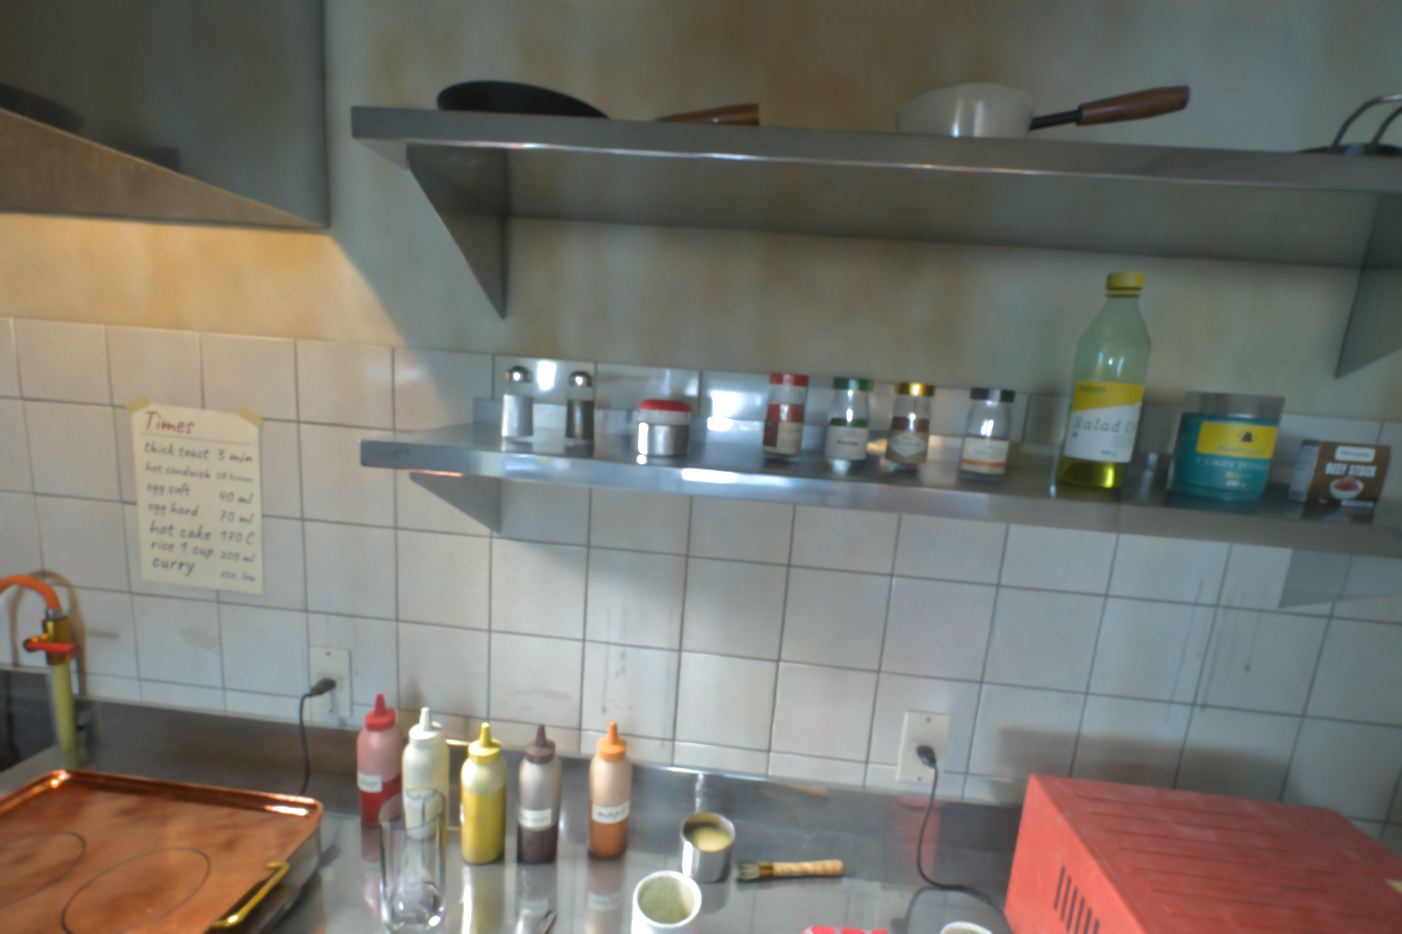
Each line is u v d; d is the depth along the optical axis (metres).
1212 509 0.606
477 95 0.618
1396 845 0.922
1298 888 0.629
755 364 0.878
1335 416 0.830
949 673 0.931
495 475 0.644
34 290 0.945
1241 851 0.677
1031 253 0.825
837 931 0.793
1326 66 0.762
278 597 0.998
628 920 0.793
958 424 0.867
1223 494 0.677
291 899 0.726
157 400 0.956
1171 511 0.596
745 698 0.964
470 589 0.969
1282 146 0.780
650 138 0.575
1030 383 0.853
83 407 0.967
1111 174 0.550
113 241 0.921
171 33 0.636
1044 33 0.779
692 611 0.946
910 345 0.857
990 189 0.602
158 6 0.620
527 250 0.876
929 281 0.841
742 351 0.877
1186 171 0.545
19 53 0.510
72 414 0.971
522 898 0.814
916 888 0.879
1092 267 0.822
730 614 0.942
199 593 1.008
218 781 0.987
